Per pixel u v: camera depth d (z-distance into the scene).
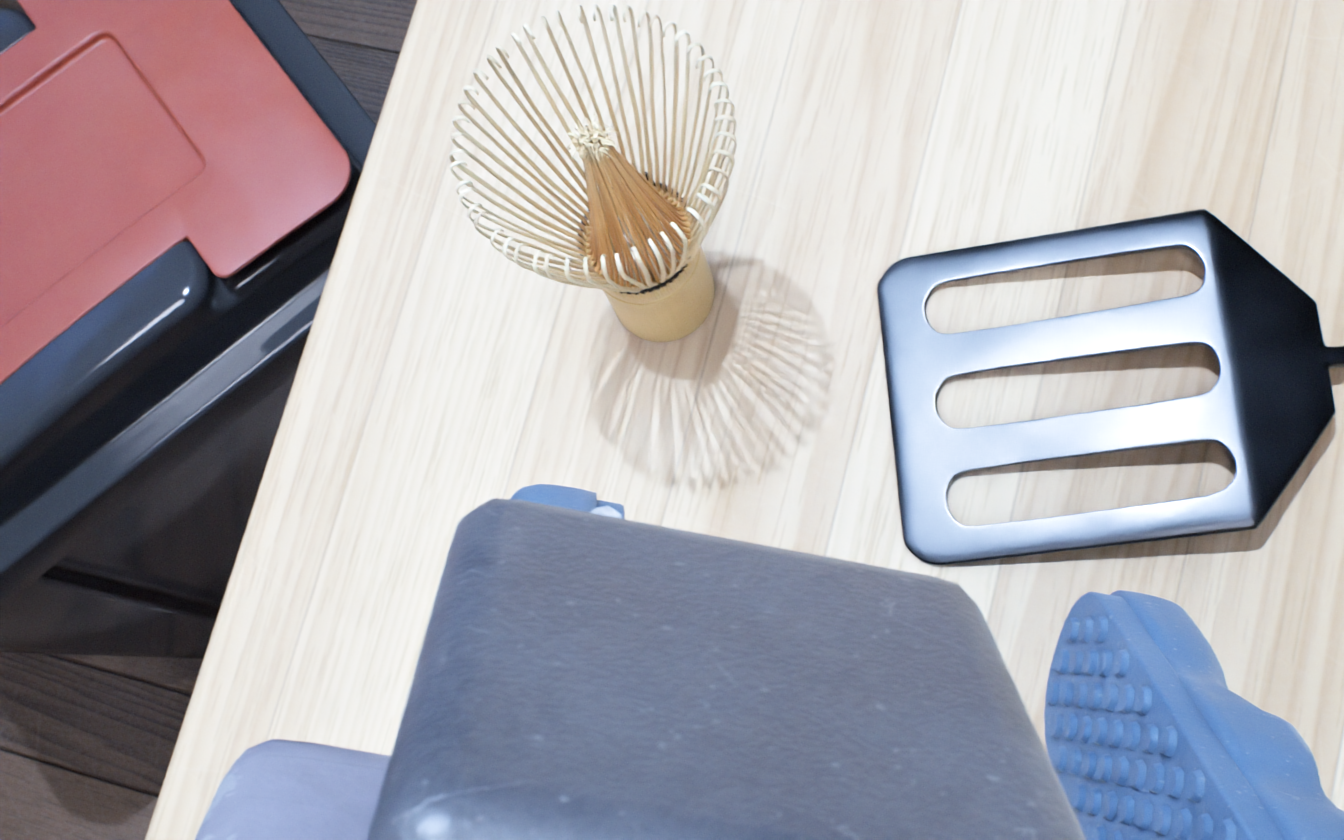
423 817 0.065
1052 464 0.435
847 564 0.096
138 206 0.900
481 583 0.084
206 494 1.101
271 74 0.912
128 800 1.336
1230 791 0.150
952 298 0.450
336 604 0.454
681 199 0.418
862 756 0.075
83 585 1.054
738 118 0.472
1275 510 0.423
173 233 0.887
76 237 0.900
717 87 0.476
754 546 0.096
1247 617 0.418
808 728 0.076
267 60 0.915
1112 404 0.436
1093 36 0.463
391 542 0.456
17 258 0.903
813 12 0.477
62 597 1.040
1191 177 0.449
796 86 0.472
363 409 0.467
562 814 0.065
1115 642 0.183
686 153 0.472
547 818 0.065
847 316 0.453
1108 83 0.459
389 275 0.476
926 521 0.433
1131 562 0.425
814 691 0.080
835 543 0.438
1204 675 0.176
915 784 0.073
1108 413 0.426
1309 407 0.416
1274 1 0.458
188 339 0.901
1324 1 0.456
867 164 0.463
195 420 0.929
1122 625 0.183
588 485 0.452
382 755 0.106
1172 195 0.448
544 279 0.469
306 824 0.097
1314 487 0.423
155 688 1.357
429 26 0.495
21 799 1.350
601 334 0.462
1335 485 0.423
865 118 0.467
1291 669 0.413
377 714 0.444
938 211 0.457
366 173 0.486
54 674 1.373
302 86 0.969
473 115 0.485
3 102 0.923
